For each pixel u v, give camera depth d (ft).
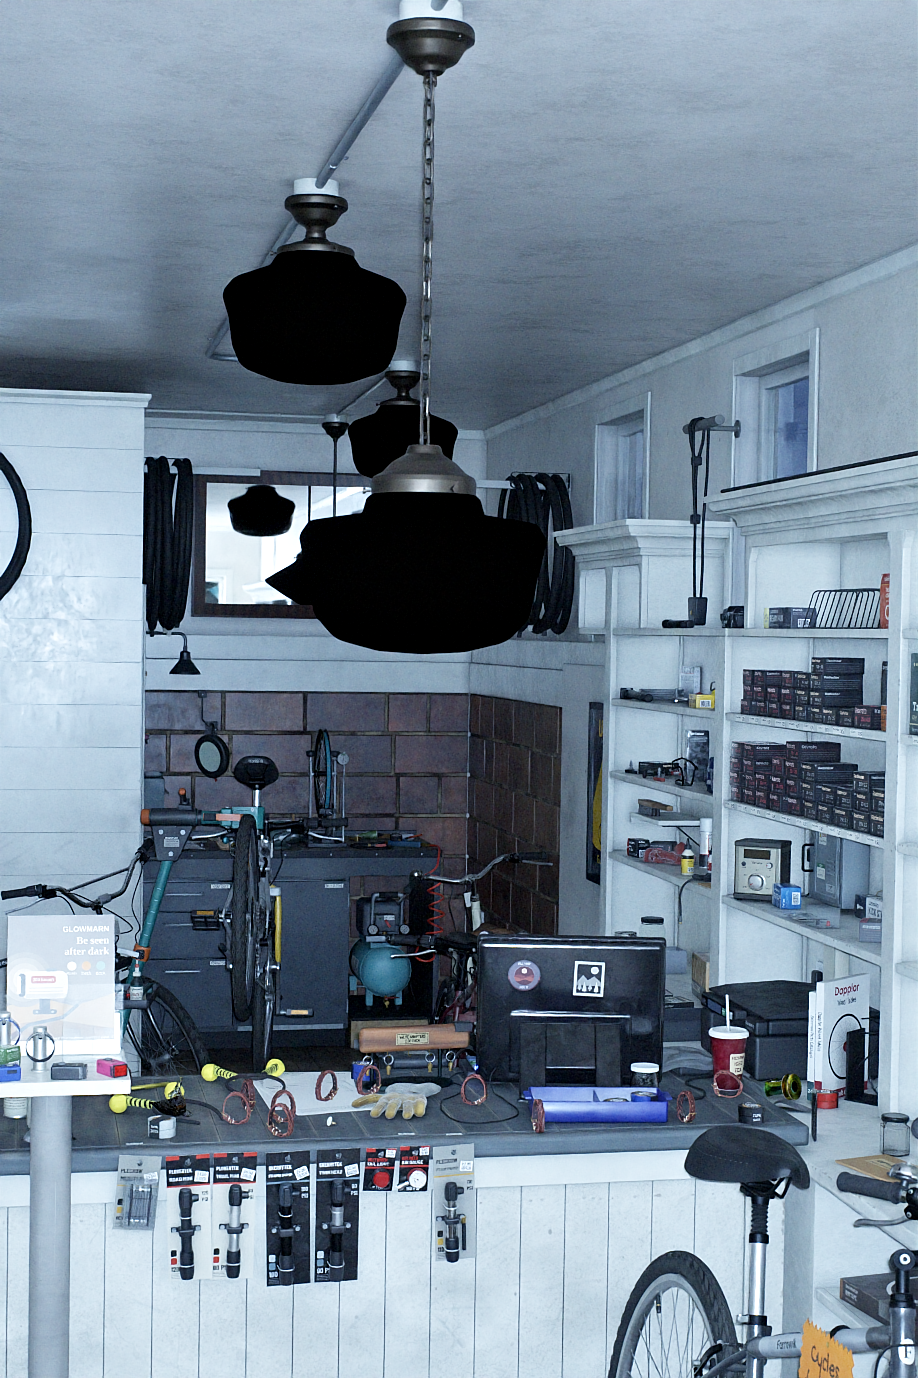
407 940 22.168
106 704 25.829
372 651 33.250
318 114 13.248
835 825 16.715
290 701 32.966
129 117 13.406
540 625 28.142
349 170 14.841
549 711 28.383
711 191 15.344
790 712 17.780
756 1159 12.060
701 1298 12.728
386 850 31.139
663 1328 14.447
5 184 15.500
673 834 23.440
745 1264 14.534
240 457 32.867
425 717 33.432
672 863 21.770
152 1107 14.412
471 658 33.597
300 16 11.142
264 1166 13.769
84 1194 13.527
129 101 12.998
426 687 33.404
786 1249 15.008
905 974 15.249
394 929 31.767
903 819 15.410
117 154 14.458
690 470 23.272
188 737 32.647
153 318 22.076
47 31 11.499
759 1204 12.191
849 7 10.825
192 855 30.527
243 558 32.892
